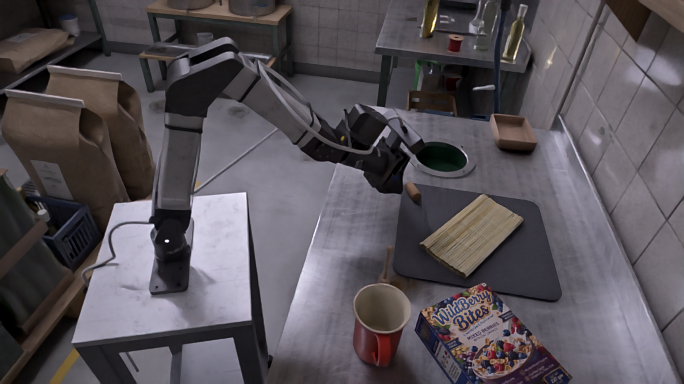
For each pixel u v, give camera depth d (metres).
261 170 2.450
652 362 0.662
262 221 2.124
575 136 1.184
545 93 1.489
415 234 0.893
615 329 0.740
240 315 0.753
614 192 0.931
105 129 1.677
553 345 0.709
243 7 2.835
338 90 3.304
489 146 1.189
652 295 0.745
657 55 0.836
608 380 0.664
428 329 0.671
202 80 0.599
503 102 1.822
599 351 0.704
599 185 1.004
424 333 0.687
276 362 0.660
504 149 1.182
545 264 0.846
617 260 0.814
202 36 2.901
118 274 0.805
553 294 0.788
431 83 2.492
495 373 0.602
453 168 1.187
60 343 1.550
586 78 1.164
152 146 2.577
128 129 1.826
